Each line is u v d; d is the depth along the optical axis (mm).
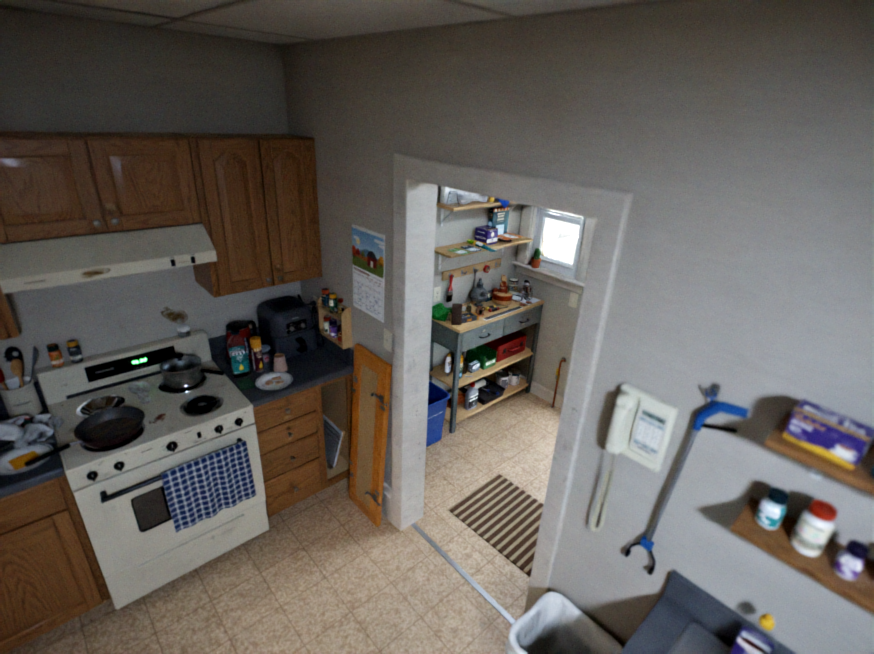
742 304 1172
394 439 2598
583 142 1376
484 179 1665
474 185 1710
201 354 2689
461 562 2655
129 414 2191
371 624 2311
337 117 2272
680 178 1206
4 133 1828
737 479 1288
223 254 2344
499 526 2896
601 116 1318
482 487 3188
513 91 1509
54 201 1842
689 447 1335
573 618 1825
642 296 1359
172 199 2113
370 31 1871
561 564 1886
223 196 2257
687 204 1209
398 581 2528
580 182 1415
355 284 2518
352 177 2304
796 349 1111
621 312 1421
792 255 1071
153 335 2552
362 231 2346
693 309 1263
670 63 1158
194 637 2209
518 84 1489
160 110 2234
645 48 1191
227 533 2524
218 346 2796
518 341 4026
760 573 1304
